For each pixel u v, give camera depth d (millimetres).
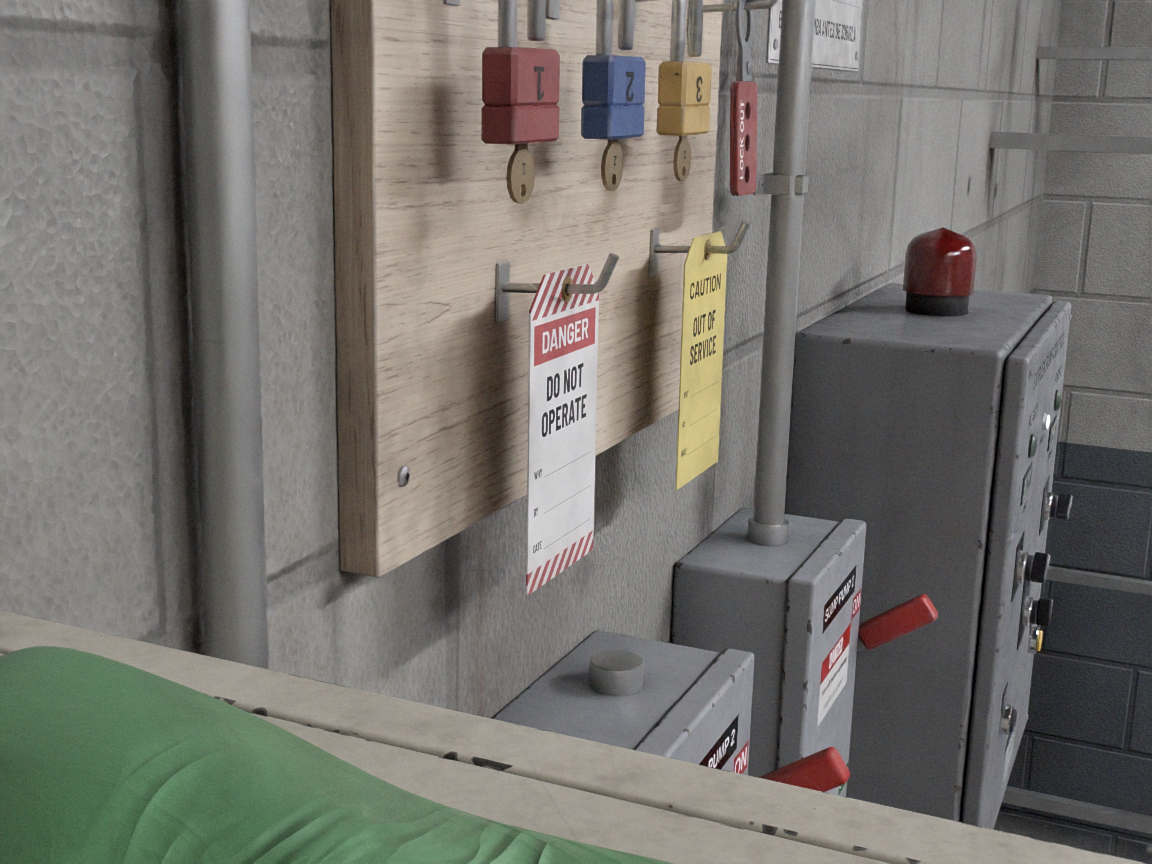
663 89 741
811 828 278
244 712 245
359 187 553
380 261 560
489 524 724
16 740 214
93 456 452
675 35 737
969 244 1336
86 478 451
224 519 486
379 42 541
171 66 465
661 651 843
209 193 460
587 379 681
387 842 205
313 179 546
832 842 273
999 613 1210
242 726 230
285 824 200
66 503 444
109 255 448
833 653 1044
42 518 435
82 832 195
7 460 419
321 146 548
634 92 673
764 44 1059
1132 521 3052
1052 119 2951
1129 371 2991
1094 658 3146
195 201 463
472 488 657
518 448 698
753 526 1050
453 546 690
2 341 412
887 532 1230
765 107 1081
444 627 691
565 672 809
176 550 496
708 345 847
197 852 195
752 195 1077
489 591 733
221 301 468
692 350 820
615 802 286
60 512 442
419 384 600
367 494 581
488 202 638
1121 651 3118
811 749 1015
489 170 636
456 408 633
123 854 194
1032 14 2482
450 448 633
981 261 2259
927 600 1109
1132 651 3109
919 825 280
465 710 724
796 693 982
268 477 542
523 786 291
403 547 604
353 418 576
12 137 407
